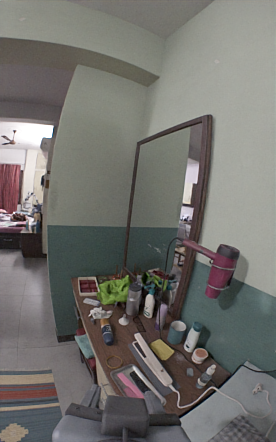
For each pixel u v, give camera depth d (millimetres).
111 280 1191
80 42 613
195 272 715
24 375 691
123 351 580
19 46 468
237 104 501
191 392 379
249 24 300
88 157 1047
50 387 684
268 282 425
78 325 1219
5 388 505
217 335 565
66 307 1163
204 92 641
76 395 690
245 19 302
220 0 346
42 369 820
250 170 496
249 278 489
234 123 530
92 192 1115
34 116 2098
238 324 493
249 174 501
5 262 2322
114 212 1232
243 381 315
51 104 2162
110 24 638
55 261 1066
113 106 1039
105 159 1111
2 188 4963
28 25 387
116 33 691
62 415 494
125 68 889
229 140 561
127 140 1160
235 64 452
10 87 1385
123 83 1022
